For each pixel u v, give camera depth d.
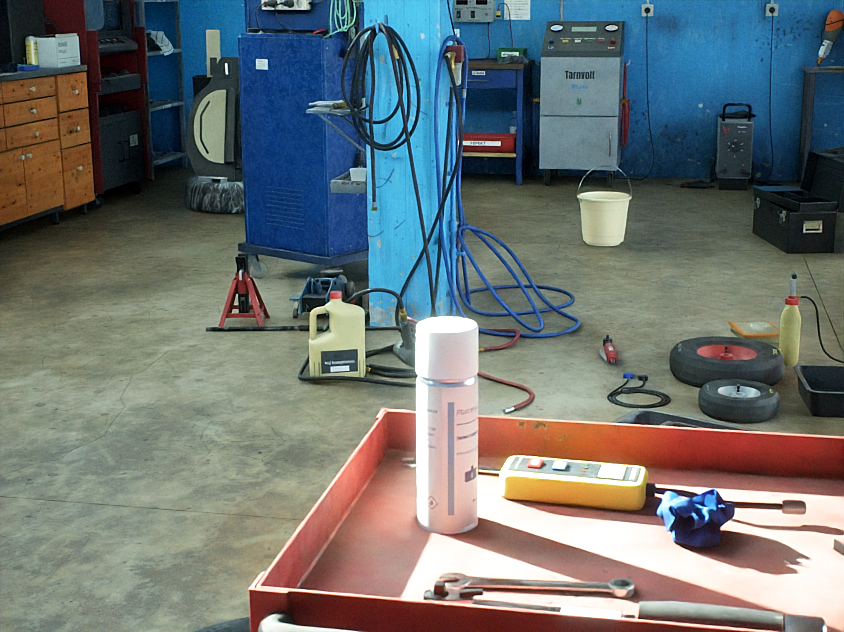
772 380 4.416
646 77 9.293
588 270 6.316
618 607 1.172
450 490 1.322
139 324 5.330
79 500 3.483
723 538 1.319
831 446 1.468
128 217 7.877
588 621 1.048
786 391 4.396
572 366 4.702
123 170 8.461
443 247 5.084
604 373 4.614
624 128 9.005
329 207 5.754
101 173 8.090
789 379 4.531
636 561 1.267
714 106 9.248
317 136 5.708
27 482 3.613
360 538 1.323
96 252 6.817
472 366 1.302
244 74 5.923
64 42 7.559
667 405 4.255
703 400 4.134
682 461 1.507
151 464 3.746
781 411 4.188
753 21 9.056
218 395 4.385
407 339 4.684
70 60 7.647
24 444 3.918
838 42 8.978
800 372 4.303
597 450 1.524
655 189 8.877
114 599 2.913
